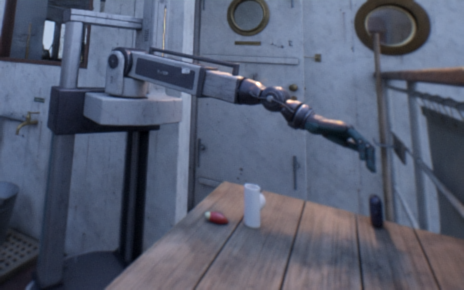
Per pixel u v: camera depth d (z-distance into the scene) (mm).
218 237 599
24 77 2267
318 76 2402
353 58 2312
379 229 673
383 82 2199
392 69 2188
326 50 2408
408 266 547
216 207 727
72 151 1288
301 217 707
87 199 1818
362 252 581
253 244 583
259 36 2442
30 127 2147
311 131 804
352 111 2256
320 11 2479
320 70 2403
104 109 1133
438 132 1158
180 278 478
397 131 2114
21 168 2118
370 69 2250
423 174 1311
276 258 545
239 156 2349
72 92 1276
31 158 2090
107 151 1812
